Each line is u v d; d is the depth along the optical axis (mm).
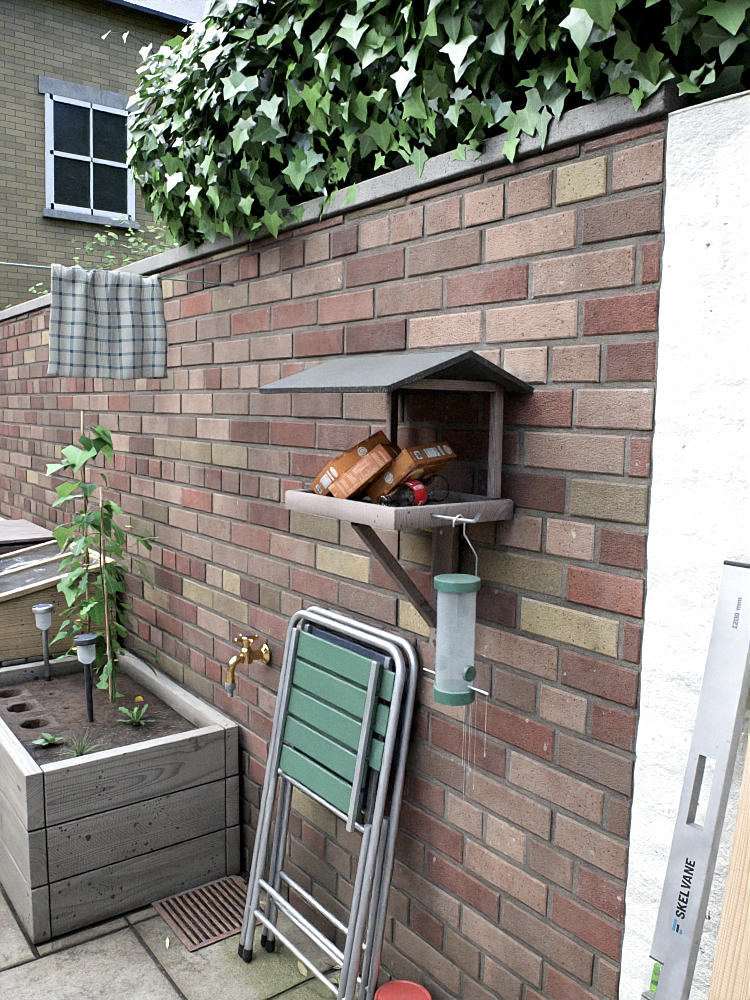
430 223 1645
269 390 1542
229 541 2412
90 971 1979
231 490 2383
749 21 1087
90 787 2124
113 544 2541
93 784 2129
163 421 2757
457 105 1512
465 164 1537
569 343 1388
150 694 2772
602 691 1364
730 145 1141
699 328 1193
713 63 1132
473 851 1636
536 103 1386
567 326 1384
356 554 1912
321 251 1954
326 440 1981
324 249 1944
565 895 1455
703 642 1215
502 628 1549
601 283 1325
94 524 2601
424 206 1661
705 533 1203
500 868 1577
